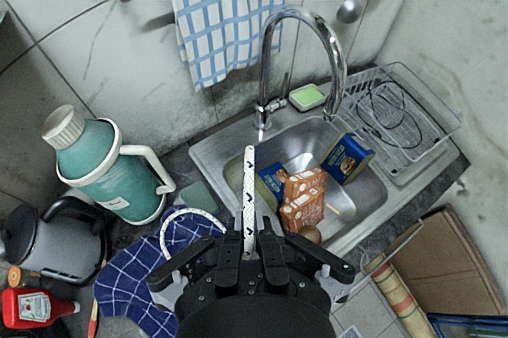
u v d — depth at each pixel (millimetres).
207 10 243
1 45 123
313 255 144
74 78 247
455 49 398
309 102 580
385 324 1256
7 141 235
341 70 256
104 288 435
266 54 355
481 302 764
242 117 591
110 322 473
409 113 593
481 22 277
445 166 579
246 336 67
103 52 243
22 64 167
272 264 128
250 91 536
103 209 529
